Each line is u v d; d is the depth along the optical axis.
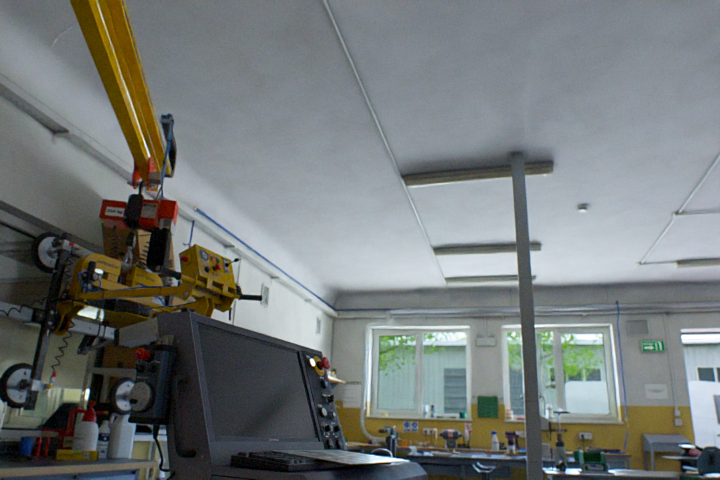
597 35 2.972
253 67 3.393
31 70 3.275
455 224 5.809
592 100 3.561
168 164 3.527
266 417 1.318
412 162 4.517
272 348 1.490
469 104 3.681
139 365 1.161
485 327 8.305
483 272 7.476
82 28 2.048
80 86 3.593
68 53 3.304
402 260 7.105
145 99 2.753
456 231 6.008
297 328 7.449
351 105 3.757
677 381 7.363
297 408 1.469
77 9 1.949
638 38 2.972
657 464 7.090
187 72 3.463
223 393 1.209
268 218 5.871
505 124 3.897
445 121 3.898
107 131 3.945
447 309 8.357
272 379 1.420
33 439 2.889
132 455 4.028
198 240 5.111
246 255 5.917
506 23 2.927
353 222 5.880
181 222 4.848
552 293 8.203
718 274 7.135
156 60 3.354
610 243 6.164
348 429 8.339
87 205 3.722
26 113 3.239
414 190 5.038
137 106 2.803
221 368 1.243
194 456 1.087
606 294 8.003
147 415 1.116
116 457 3.141
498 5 2.804
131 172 4.033
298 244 6.663
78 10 1.954
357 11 2.896
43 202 3.346
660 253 6.420
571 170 4.519
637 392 7.454
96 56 2.211
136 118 2.906
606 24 2.886
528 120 3.832
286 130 4.110
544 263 6.979
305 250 6.876
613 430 7.375
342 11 2.900
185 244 4.867
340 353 8.782
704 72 3.211
